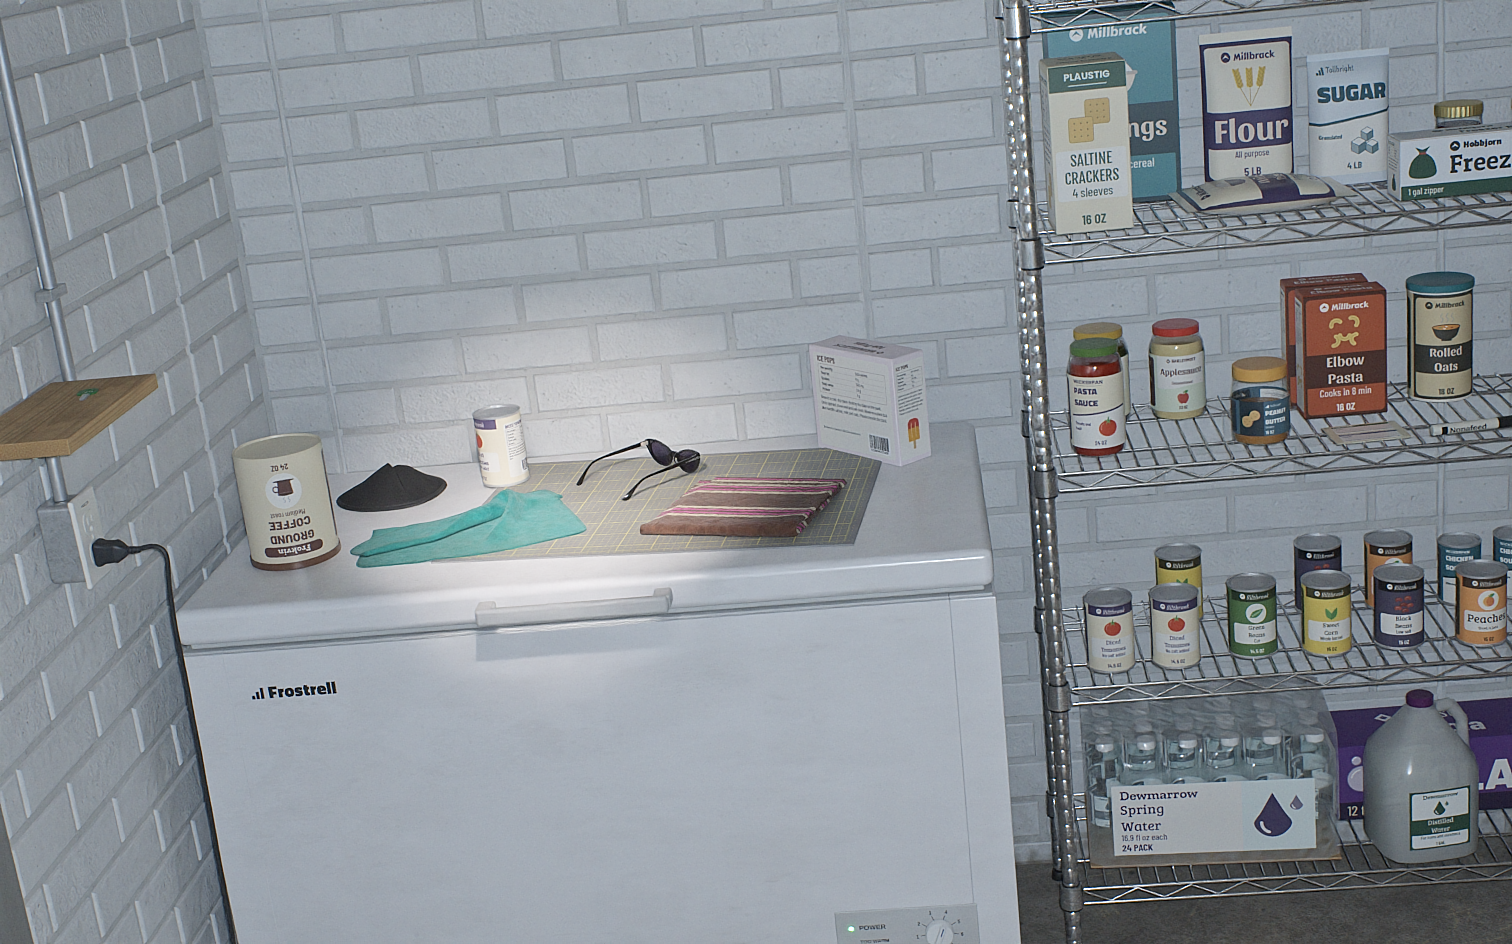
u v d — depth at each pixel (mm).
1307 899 3357
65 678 2540
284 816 2825
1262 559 3360
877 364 2993
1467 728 3248
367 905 2861
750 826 2784
